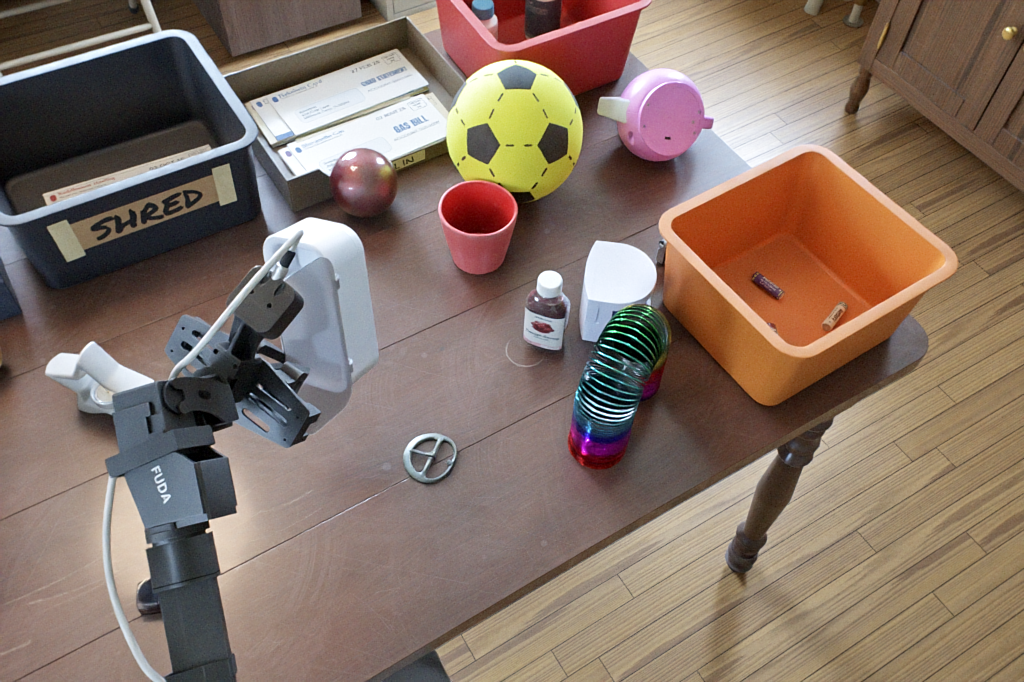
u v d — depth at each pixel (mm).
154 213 1297
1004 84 2310
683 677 1802
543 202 1456
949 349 2286
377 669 1031
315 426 993
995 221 2542
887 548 1976
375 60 1609
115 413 745
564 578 1905
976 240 2499
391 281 1350
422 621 1063
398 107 1542
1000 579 1948
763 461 2083
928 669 1834
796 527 1994
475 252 1311
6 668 1020
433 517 1137
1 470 1154
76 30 2848
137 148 1477
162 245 1348
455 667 1794
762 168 1298
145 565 1090
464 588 1087
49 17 2876
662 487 1173
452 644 1819
